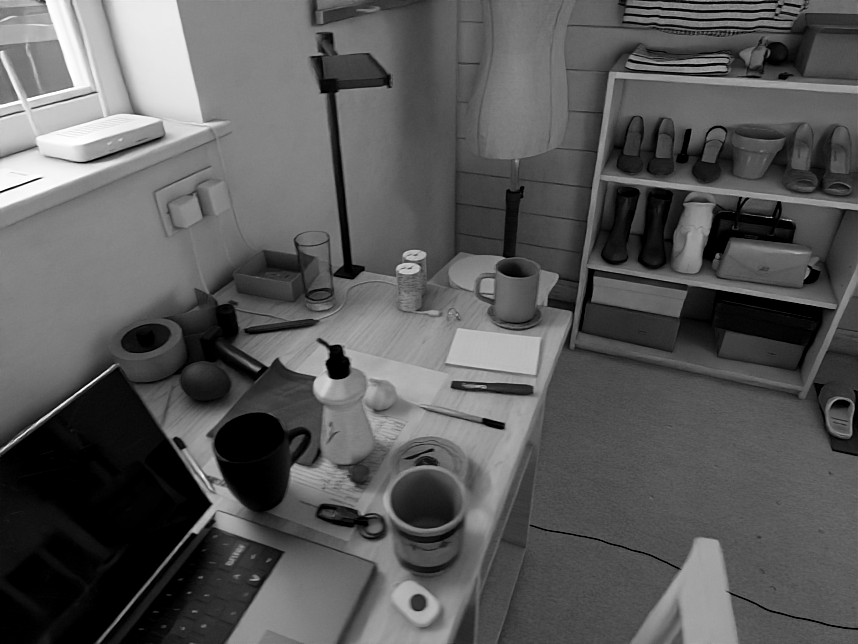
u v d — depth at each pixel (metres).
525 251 2.493
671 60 1.620
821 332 1.890
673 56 1.831
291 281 1.111
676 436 1.839
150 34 1.016
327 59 0.748
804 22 1.741
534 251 2.476
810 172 1.714
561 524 1.570
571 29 1.988
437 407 0.862
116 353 0.906
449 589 0.631
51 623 0.531
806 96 1.794
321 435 0.809
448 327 1.053
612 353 2.193
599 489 1.668
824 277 1.929
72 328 0.907
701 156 1.887
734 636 0.448
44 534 0.533
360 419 0.752
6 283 0.799
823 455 1.764
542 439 1.836
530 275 1.063
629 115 2.014
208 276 1.167
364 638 0.588
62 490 0.551
